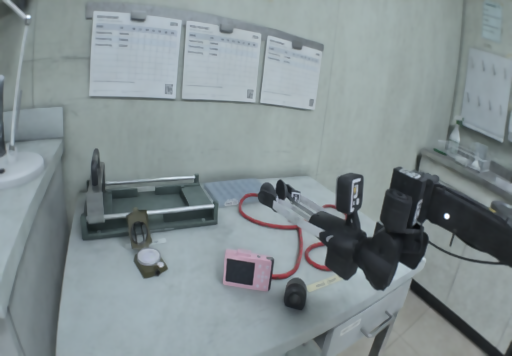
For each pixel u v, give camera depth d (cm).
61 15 62.2
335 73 121.8
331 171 137.9
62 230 69.1
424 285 177.7
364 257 39.5
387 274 36.5
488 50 164.8
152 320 45.3
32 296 36.6
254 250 70.4
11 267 27.2
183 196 85.2
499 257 28.9
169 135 91.4
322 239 44.4
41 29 59.8
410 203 34.8
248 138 107.9
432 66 168.1
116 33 72.5
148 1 75.3
